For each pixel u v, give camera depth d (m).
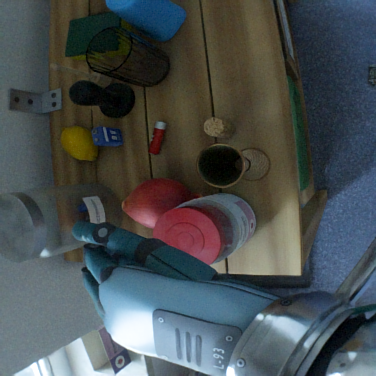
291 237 0.387
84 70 0.496
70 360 0.802
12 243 0.353
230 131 0.388
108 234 0.176
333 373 0.081
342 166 1.082
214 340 0.120
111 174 0.485
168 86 0.438
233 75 0.402
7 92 0.473
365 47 1.011
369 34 0.999
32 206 0.347
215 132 0.369
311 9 1.071
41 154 0.536
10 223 0.350
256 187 0.400
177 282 0.142
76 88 0.388
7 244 0.357
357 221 1.072
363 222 1.063
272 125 0.387
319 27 1.068
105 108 0.470
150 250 0.163
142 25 0.389
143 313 0.140
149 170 0.459
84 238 0.183
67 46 0.470
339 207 1.095
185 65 0.426
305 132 1.039
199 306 0.130
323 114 1.095
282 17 0.872
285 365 0.092
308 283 1.145
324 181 1.111
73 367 0.801
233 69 0.401
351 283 0.113
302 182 0.863
